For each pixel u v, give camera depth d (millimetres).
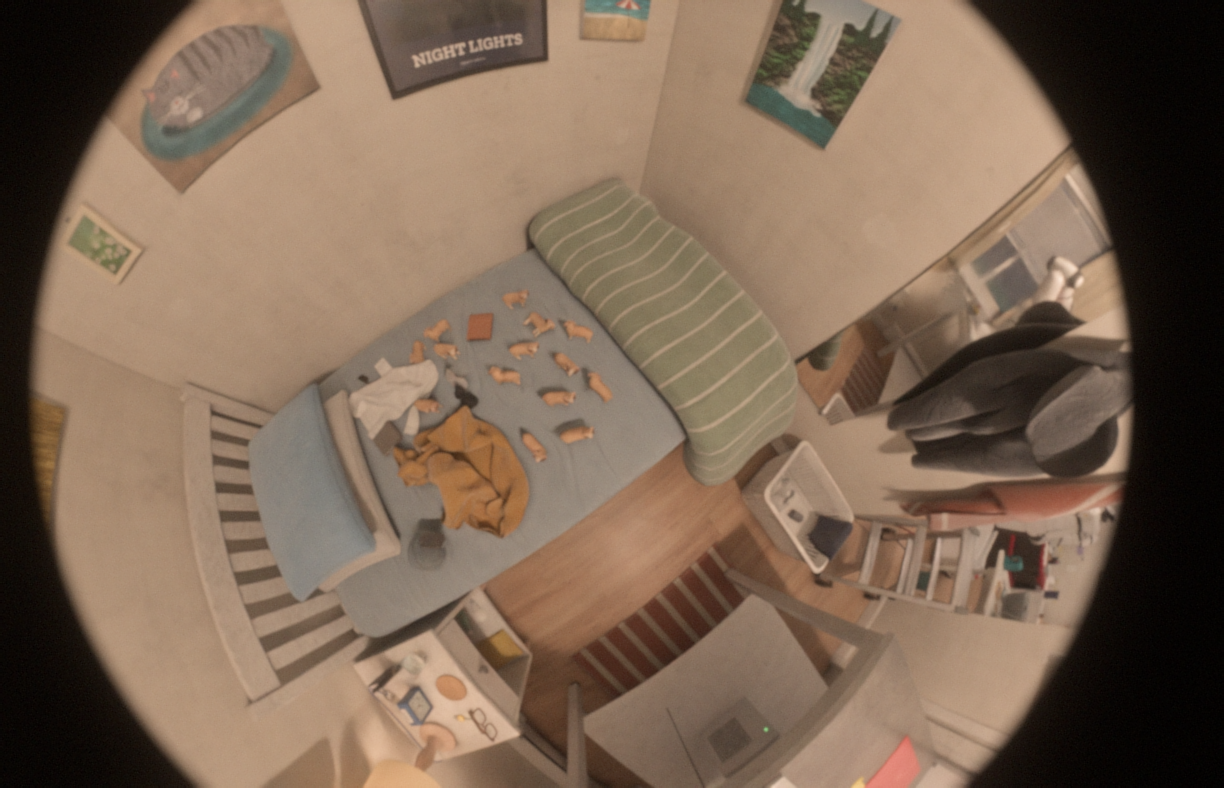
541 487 751
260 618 311
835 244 581
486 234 902
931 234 312
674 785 516
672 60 541
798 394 1040
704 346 756
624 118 736
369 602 591
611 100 647
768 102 443
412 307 954
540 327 885
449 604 874
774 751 240
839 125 343
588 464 777
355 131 361
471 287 973
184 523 254
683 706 710
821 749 189
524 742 673
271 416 734
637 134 829
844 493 989
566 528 732
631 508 1236
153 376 264
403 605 602
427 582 636
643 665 958
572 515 729
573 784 364
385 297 828
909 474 626
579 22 365
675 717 689
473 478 693
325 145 339
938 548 631
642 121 778
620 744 639
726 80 486
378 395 792
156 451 236
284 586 445
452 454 764
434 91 392
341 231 539
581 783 367
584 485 756
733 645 810
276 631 344
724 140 656
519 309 944
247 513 480
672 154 861
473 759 478
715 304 790
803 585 1075
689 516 1225
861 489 881
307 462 515
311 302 621
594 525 1206
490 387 845
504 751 599
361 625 557
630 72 565
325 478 520
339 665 414
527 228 996
